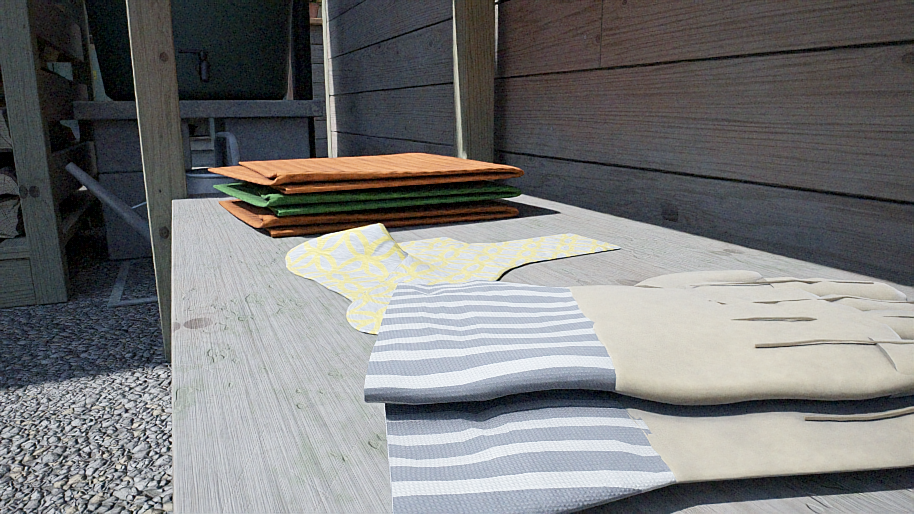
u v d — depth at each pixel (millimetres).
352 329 314
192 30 1341
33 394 724
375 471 190
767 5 533
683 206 651
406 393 185
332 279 398
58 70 4867
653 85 673
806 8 500
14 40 969
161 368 802
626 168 730
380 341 210
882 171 458
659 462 173
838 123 486
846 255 491
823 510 168
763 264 443
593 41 759
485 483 159
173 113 763
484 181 683
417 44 1288
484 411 196
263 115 1430
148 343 889
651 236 544
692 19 612
